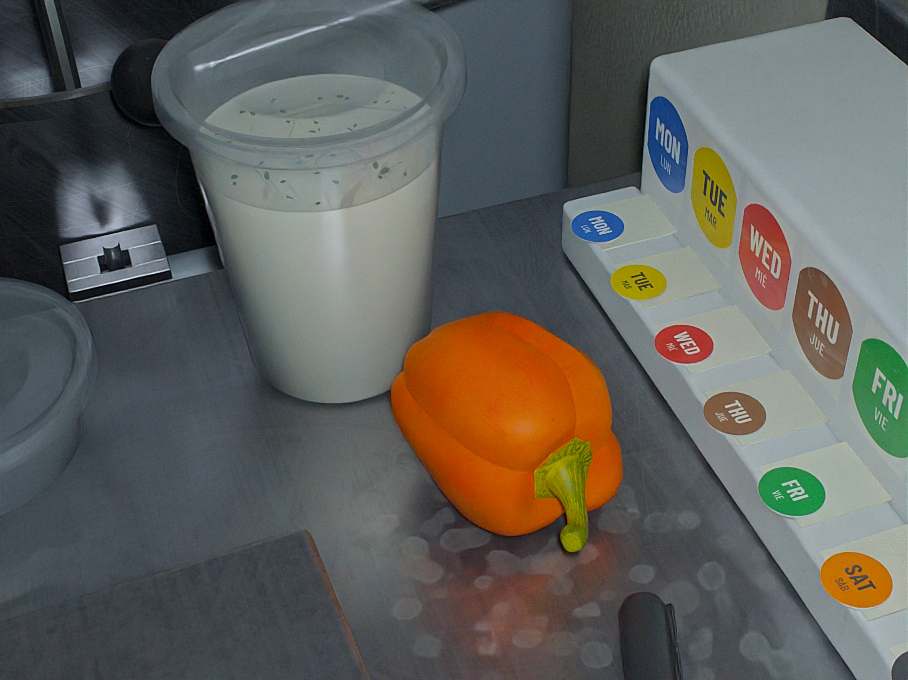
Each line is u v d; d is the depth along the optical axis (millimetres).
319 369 573
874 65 600
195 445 577
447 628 502
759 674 483
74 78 807
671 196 624
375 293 548
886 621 462
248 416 589
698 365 560
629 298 592
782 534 505
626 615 486
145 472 566
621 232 627
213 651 423
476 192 967
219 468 566
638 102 1020
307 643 424
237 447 575
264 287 546
